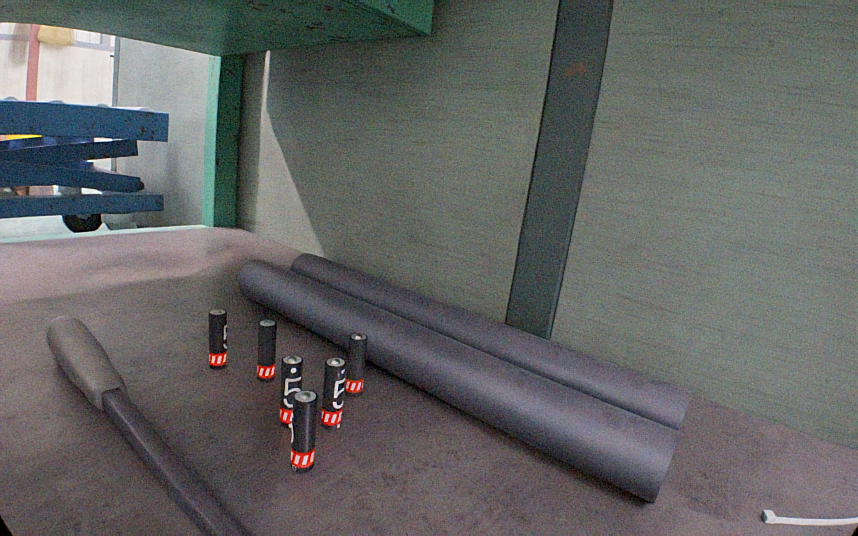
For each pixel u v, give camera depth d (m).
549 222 0.486
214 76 0.787
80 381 0.269
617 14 0.418
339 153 0.682
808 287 0.347
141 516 0.195
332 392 0.282
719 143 0.379
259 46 0.639
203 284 0.527
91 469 0.216
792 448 0.321
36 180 0.802
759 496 0.262
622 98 0.426
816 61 0.321
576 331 0.483
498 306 0.540
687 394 0.304
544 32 0.466
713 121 0.380
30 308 0.385
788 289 0.357
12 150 0.762
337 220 0.702
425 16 0.468
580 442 0.264
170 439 0.255
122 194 0.923
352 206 0.678
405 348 0.348
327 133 0.694
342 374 0.283
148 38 0.626
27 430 0.230
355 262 0.687
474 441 0.300
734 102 0.367
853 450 0.316
